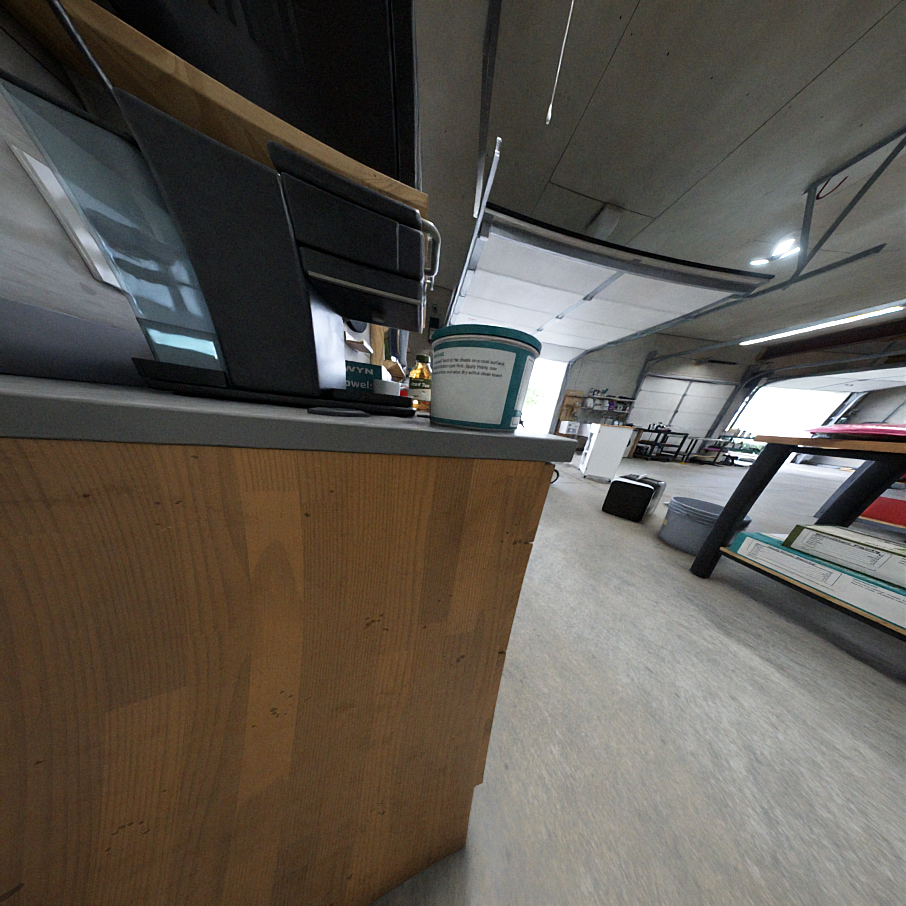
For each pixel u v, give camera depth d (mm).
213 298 265
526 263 1992
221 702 279
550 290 2319
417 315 339
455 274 3368
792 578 984
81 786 271
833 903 533
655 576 1168
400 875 451
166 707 265
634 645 814
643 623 899
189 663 255
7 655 219
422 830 439
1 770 249
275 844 362
